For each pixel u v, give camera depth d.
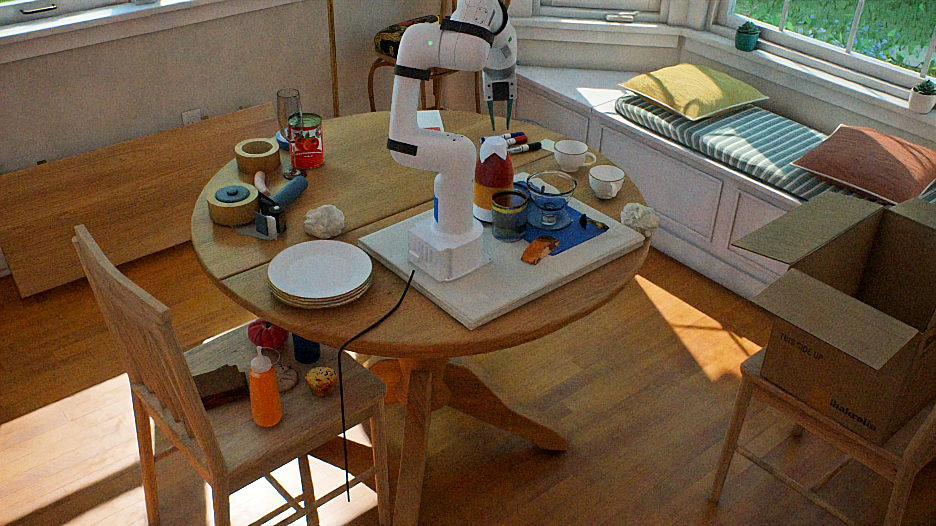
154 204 3.254
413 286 1.867
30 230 3.020
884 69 3.107
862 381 1.928
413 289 1.865
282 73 3.572
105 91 3.146
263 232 2.012
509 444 2.567
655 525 2.341
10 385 2.714
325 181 2.234
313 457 2.505
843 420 2.001
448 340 1.730
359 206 2.138
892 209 2.188
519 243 1.981
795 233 2.092
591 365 2.863
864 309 1.846
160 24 3.150
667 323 3.056
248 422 1.965
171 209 3.290
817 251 2.034
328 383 2.010
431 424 2.625
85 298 3.084
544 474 2.476
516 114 3.827
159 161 3.263
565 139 2.326
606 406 2.708
